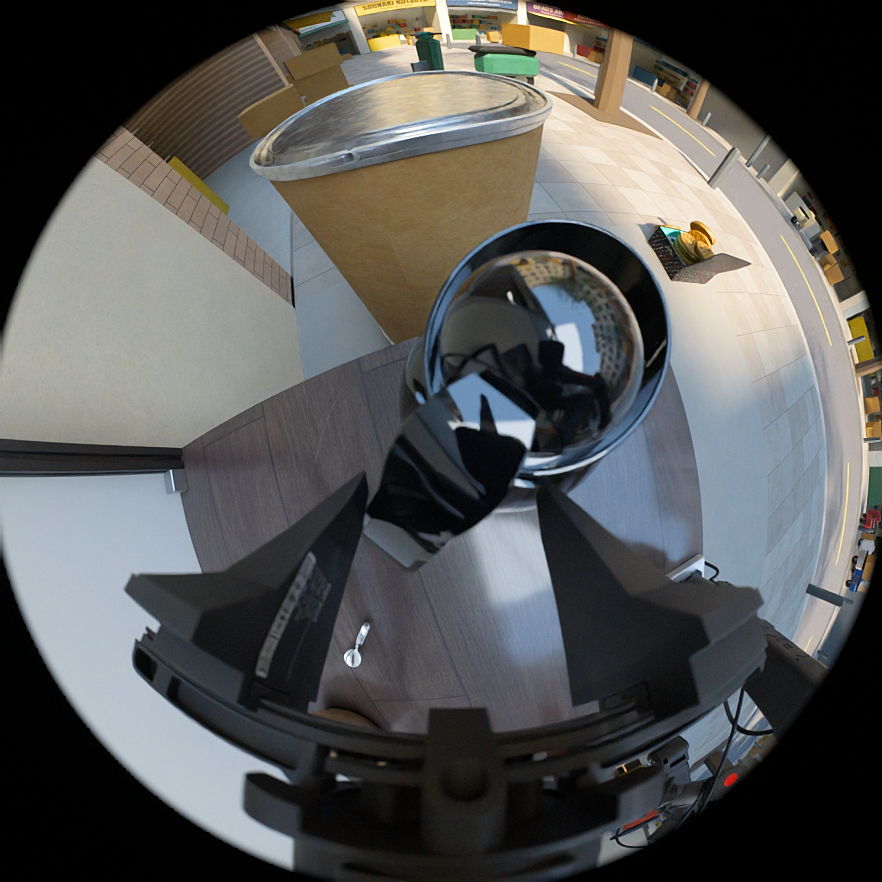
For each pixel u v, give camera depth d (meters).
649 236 0.985
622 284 0.081
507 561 0.309
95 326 0.187
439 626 0.314
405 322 0.771
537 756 0.280
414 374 0.120
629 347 0.052
